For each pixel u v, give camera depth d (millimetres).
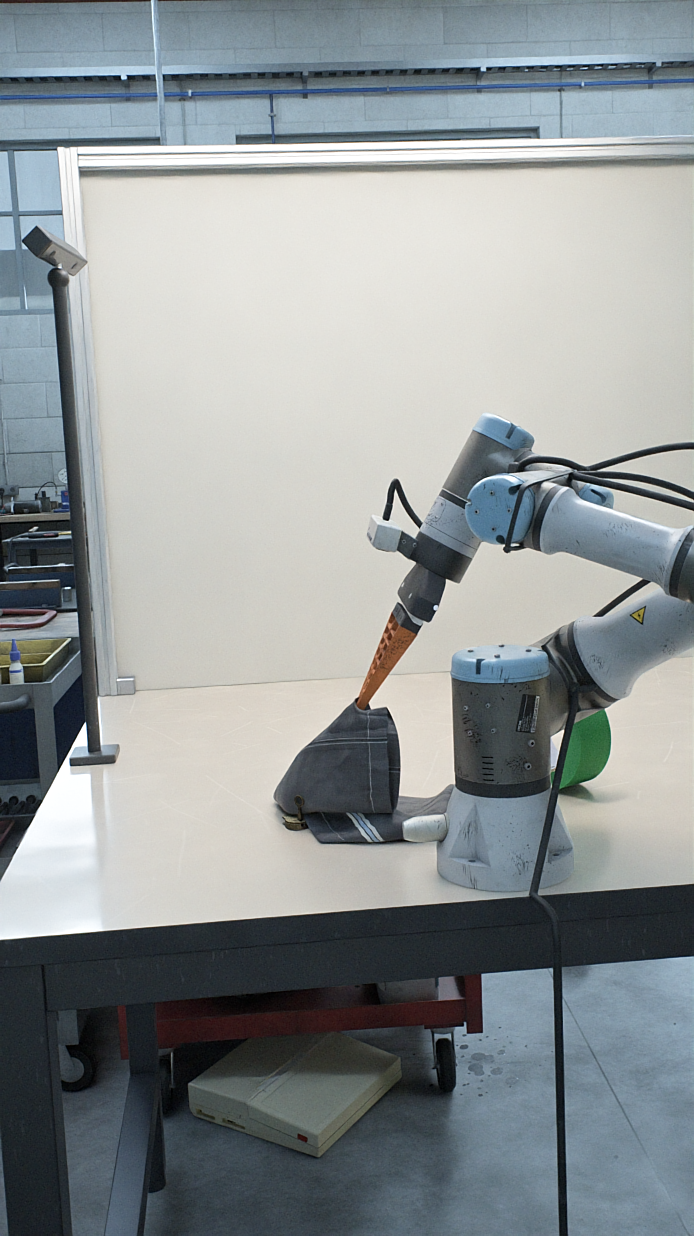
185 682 2024
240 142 8539
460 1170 2109
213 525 1992
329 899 1055
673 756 1471
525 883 1054
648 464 2054
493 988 2794
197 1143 2225
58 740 2985
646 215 1994
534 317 1999
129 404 1951
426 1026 2353
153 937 1013
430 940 1050
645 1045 2510
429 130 8571
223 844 1214
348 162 1907
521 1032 2584
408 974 1052
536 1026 2607
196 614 2010
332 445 1994
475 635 2064
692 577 978
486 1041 2552
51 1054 1039
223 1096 2263
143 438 1961
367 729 1215
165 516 1982
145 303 1932
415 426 2004
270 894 1073
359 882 1092
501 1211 1995
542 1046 2522
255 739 1645
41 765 2272
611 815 1254
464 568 1209
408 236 1959
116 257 1917
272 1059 2384
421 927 1037
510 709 1050
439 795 1286
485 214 1967
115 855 1195
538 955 1062
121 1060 2539
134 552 1985
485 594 2056
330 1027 2310
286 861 1156
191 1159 2176
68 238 1877
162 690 2011
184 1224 1997
